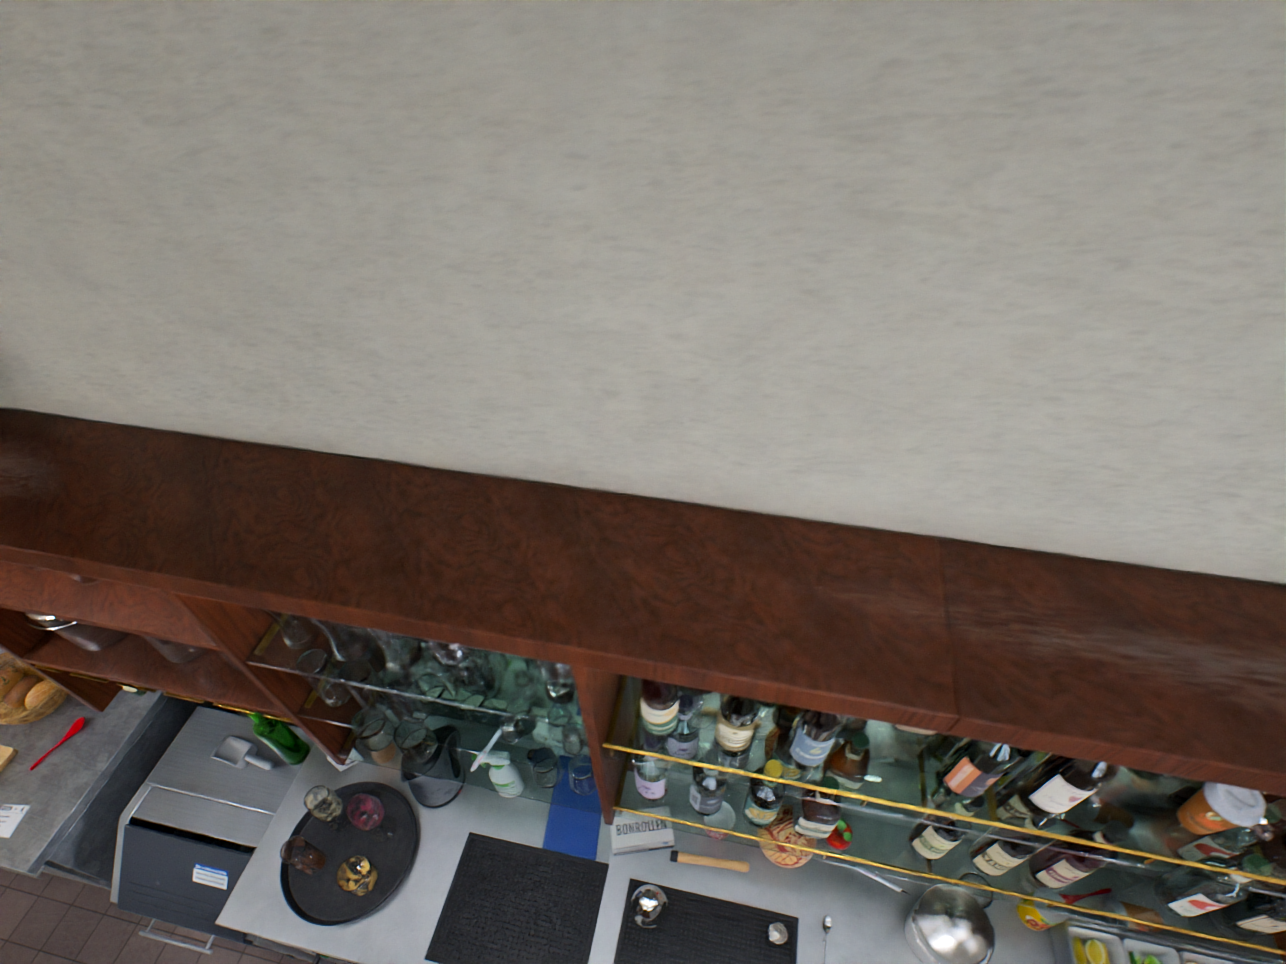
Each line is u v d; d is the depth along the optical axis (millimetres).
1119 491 832
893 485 904
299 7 617
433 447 1050
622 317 795
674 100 608
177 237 846
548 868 1729
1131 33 507
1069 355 712
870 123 589
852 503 946
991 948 1460
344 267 826
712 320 772
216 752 2051
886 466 881
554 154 668
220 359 1001
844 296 715
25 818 1854
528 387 911
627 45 584
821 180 633
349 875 1712
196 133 733
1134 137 556
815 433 865
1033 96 550
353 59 641
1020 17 514
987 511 903
